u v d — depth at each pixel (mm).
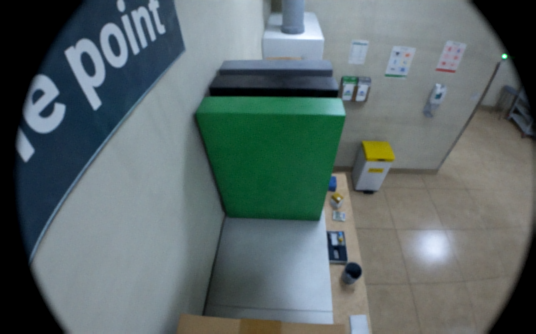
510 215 2495
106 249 190
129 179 223
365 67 2001
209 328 253
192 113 373
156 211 276
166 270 300
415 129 2463
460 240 2325
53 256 135
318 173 440
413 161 2827
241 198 515
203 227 442
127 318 213
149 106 252
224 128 371
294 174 446
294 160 417
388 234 2414
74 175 149
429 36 1737
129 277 221
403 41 1797
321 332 249
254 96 414
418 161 2821
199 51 385
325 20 1736
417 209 2615
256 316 433
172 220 317
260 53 1188
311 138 377
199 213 420
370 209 2632
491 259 2148
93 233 175
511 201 2636
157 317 272
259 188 485
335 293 1215
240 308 443
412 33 1739
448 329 1756
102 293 182
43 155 122
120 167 209
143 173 247
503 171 3000
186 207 363
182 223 350
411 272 2130
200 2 368
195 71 375
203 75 412
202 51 399
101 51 163
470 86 2017
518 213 2504
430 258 2213
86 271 165
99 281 179
